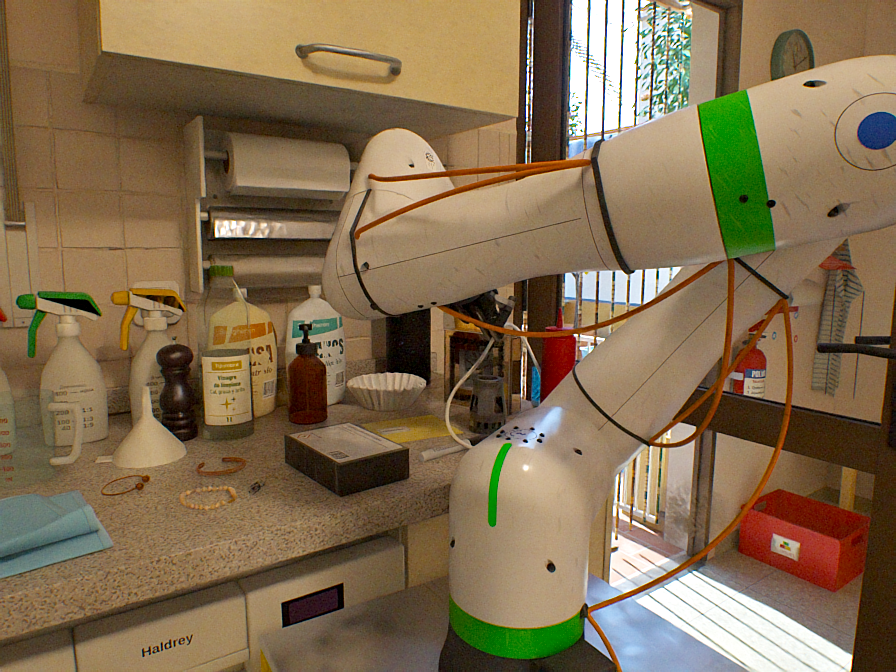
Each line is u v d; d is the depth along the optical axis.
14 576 0.552
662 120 0.459
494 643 0.542
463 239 0.530
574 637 0.558
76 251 1.045
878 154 0.378
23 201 0.993
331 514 0.695
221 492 0.754
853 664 1.022
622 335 0.674
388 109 1.086
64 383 0.907
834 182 0.394
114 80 0.889
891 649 0.972
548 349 0.966
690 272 0.634
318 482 0.786
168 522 0.669
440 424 1.047
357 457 0.762
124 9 0.764
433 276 0.550
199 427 1.025
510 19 1.112
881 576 0.978
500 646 0.540
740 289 0.601
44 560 0.577
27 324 1.011
